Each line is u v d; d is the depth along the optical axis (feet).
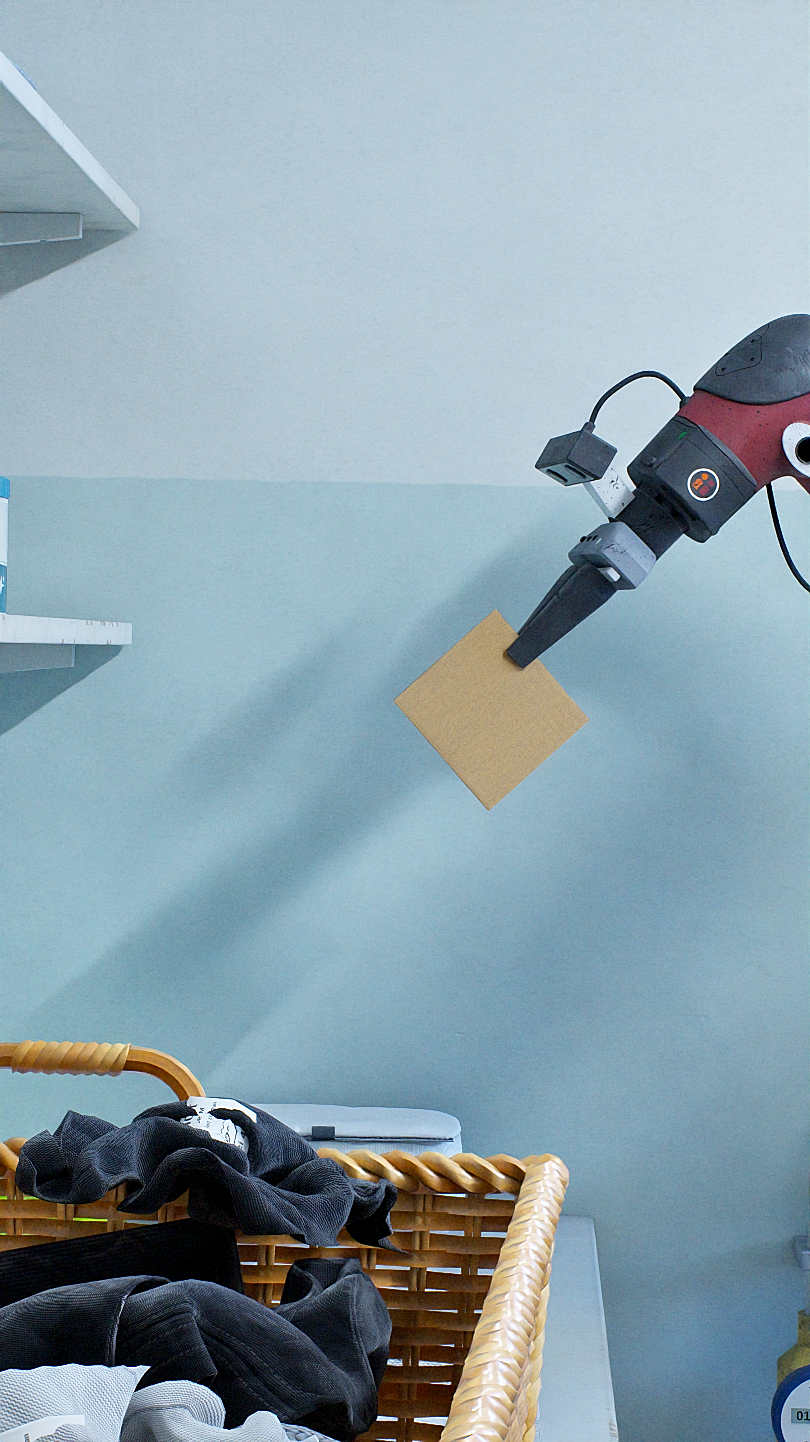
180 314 8.430
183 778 8.462
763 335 7.453
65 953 8.486
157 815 8.467
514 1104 8.450
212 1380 3.339
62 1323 3.398
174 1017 8.479
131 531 8.450
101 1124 3.894
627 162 8.374
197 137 8.416
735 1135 8.429
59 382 8.447
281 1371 3.348
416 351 8.408
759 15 8.350
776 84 8.353
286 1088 8.472
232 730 8.453
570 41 8.371
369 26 8.391
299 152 8.407
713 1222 8.437
